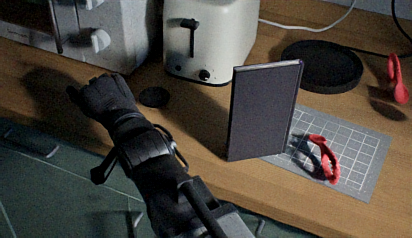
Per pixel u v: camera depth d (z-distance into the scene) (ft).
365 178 2.598
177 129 2.877
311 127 2.901
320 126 2.909
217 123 2.926
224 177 2.597
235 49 3.045
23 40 3.438
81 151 3.186
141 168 2.116
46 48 3.382
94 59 3.234
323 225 2.386
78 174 3.406
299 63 2.307
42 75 3.256
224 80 3.139
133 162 2.149
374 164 2.679
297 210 2.439
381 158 2.716
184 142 2.794
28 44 3.443
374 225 2.379
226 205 1.838
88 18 3.007
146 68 3.344
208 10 2.813
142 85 3.196
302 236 2.733
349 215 2.422
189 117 2.962
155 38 3.390
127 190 3.252
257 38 3.675
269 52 3.532
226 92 3.160
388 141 2.823
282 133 2.603
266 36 3.700
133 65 3.203
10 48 3.494
